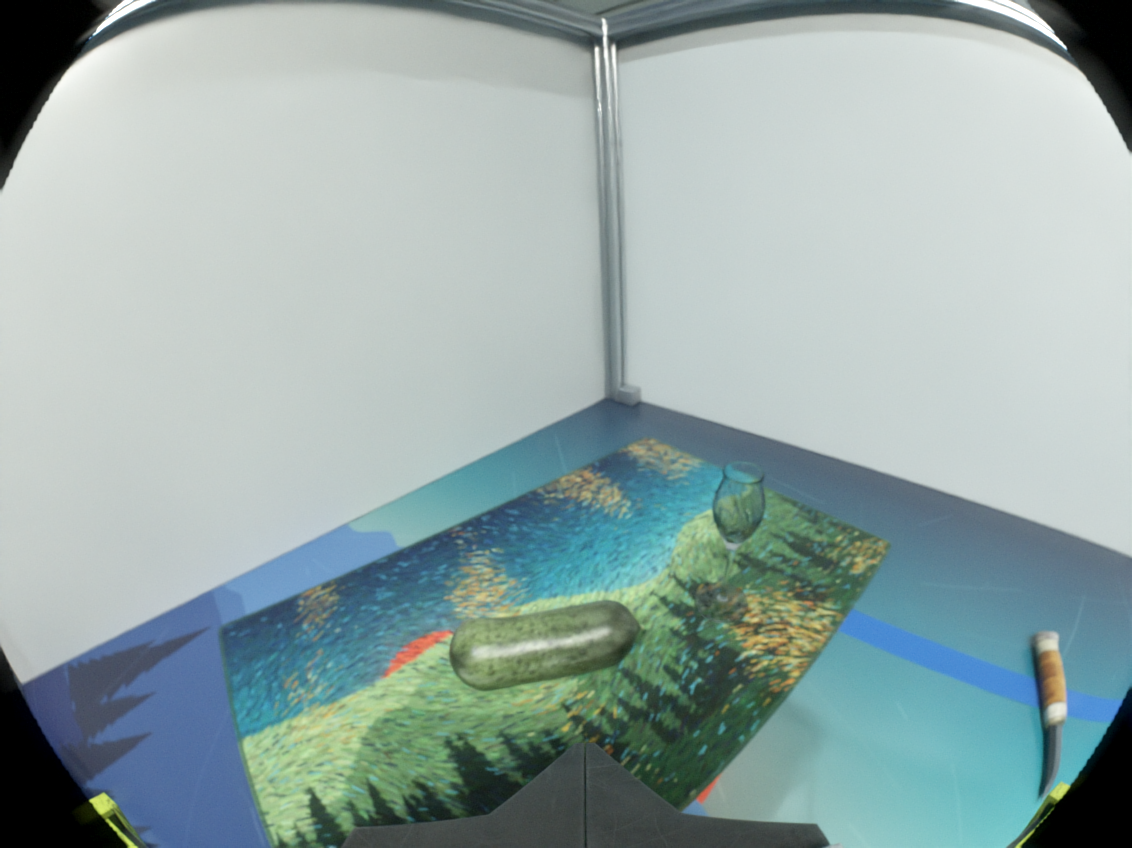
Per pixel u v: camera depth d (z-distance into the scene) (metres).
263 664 0.324
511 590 0.417
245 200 0.348
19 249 0.182
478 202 0.540
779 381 0.624
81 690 0.237
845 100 0.423
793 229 0.534
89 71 0.163
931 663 0.289
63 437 0.263
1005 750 0.193
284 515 0.458
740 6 0.431
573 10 0.508
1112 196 0.224
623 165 0.668
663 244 0.675
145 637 0.327
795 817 0.209
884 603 0.359
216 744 0.246
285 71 0.328
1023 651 0.265
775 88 0.473
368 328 0.484
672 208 0.642
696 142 0.575
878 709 0.266
